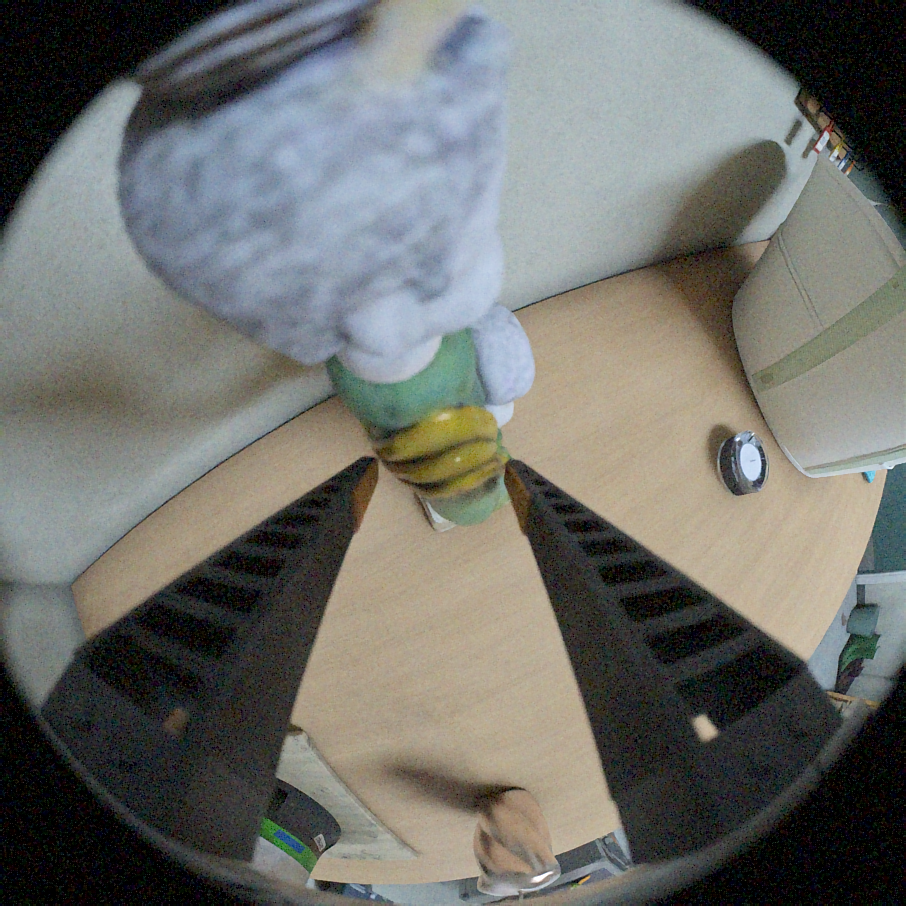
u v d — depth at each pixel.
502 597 0.252
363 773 0.206
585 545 0.055
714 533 0.256
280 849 0.086
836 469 0.196
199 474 0.278
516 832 0.129
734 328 0.306
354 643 0.243
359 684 0.234
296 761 0.197
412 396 0.062
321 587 0.052
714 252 0.345
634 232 0.255
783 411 0.241
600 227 0.233
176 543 0.262
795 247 0.151
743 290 0.284
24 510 0.094
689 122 0.112
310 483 0.276
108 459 0.164
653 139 0.134
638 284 0.321
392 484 0.274
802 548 0.241
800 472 0.264
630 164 0.161
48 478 0.112
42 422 0.084
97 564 0.250
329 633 0.245
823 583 0.223
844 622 0.789
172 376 0.159
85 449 0.136
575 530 0.063
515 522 0.265
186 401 0.186
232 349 0.177
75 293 0.062
